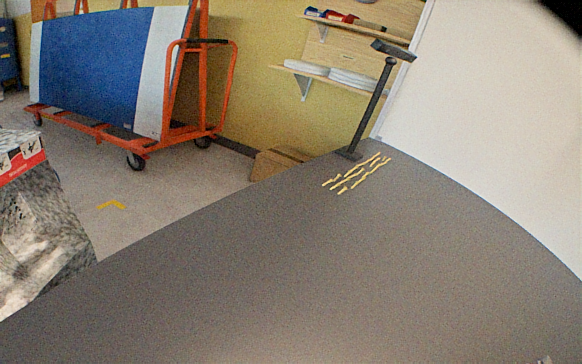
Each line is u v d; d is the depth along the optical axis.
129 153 1.761
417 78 0.589
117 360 0.318
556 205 0.524
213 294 0.383
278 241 0.454
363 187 0.597
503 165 0.593
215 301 0.377
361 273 0.432
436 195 0.645
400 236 0.503
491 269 0.489
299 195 0.540
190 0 0.904
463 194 0.694
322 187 0.570
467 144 0.638
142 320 0.351
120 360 0.318
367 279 0.425
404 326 0.378
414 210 0.573
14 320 0.331
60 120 1.935
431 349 0.358
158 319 0.354
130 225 1.543
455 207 0.626
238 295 0.386
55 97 2.041
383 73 0.463
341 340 0.358
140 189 1.747
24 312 0.340
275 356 0.338
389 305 0.399
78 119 2.470
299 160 1.722
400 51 0.394
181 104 1.782
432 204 0.608
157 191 1.745
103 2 1.553
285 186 0.554
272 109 1.703
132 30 1.201
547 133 0.418
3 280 0.800
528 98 0.391
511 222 0.658
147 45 1.239
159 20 1.074
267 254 0.435
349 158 0.678
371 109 0.556
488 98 0.484
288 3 1.003
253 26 1.253
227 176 1.917
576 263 0.550
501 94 0.445
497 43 0.329
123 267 0.396
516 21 0.226
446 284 0.441
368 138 0.830
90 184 1.752
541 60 0.271
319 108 1.500
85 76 1.676
